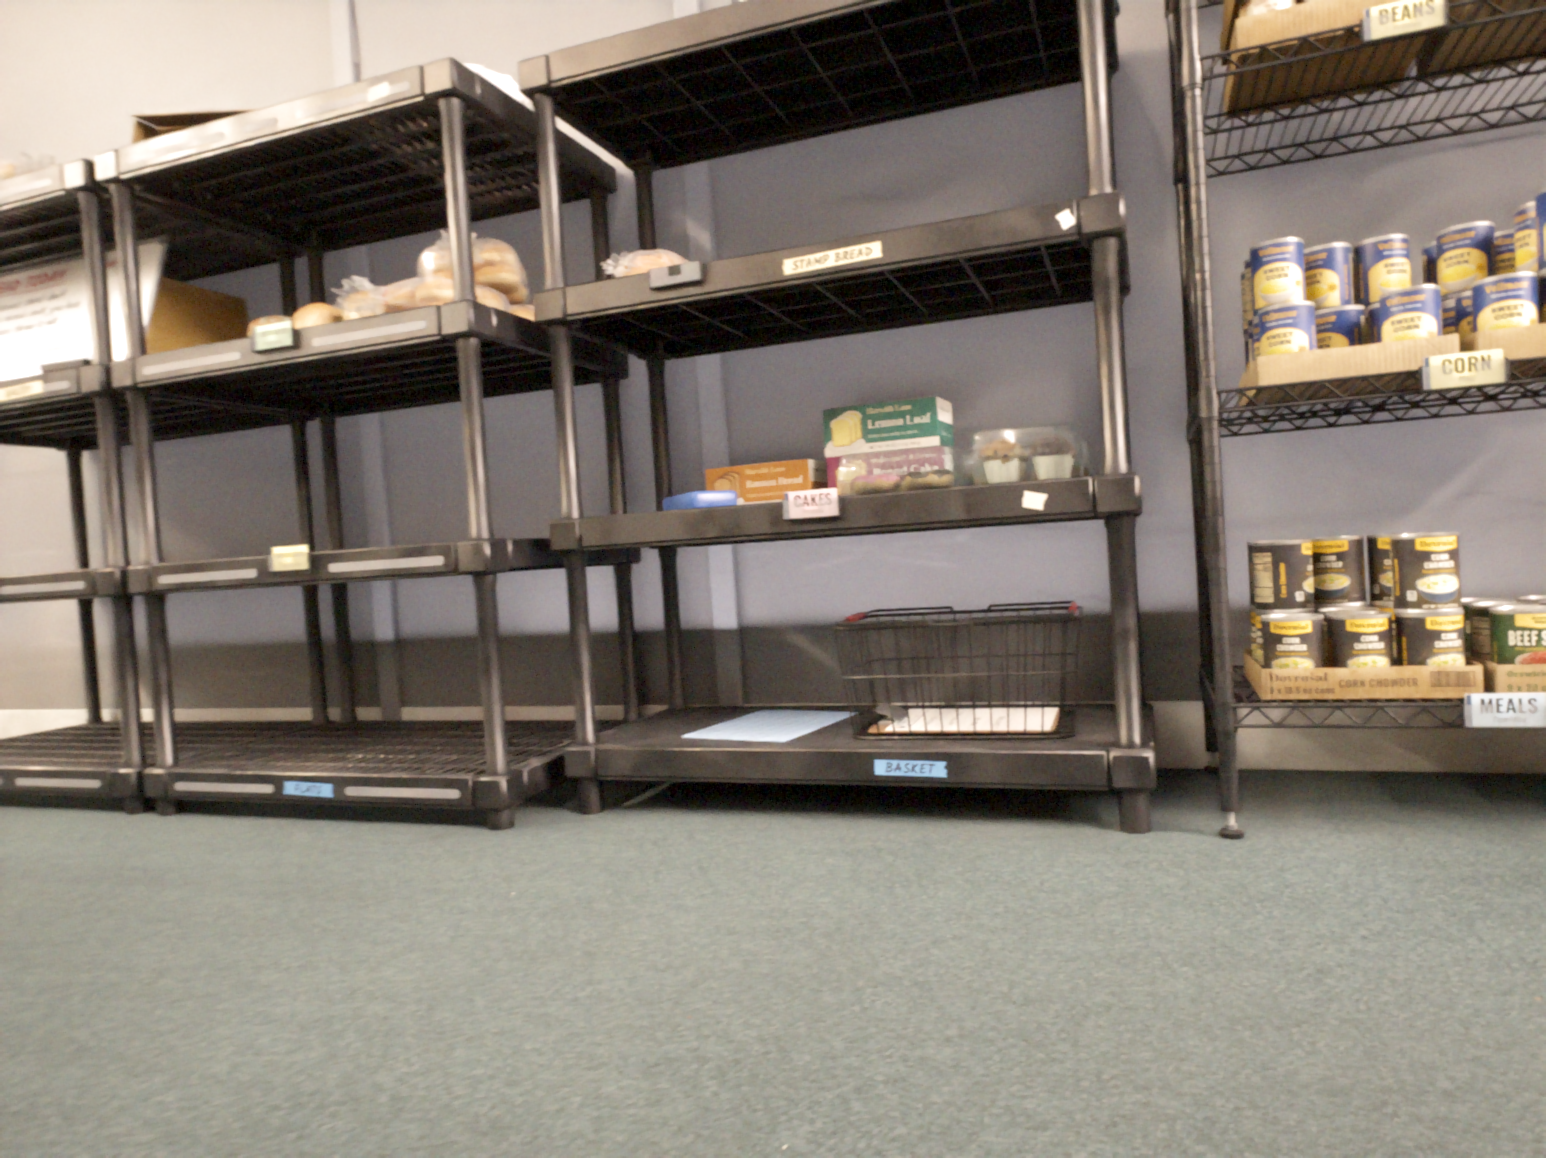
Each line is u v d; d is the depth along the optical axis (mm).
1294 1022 939
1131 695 1549
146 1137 865
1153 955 1106
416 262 2518
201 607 2825
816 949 1181
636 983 1118
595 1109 865
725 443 2241
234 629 2786
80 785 2157
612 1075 920
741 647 2270
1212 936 1147
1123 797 1561
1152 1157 751
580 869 1549
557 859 1610
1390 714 1418
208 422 2724
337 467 2579
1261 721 1900
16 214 2334
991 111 2032
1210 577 1497
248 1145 843
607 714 2381
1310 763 1875
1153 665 1973
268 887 1558
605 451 2359
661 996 1081
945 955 1141
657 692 2340
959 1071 889
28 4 2954
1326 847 1432
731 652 2255
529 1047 984
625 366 2292
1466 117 1758
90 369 2093
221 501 2782
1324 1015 949
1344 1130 769
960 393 2078
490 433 2466
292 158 2088
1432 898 1219
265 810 2091
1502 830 1459
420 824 1892
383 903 1447
